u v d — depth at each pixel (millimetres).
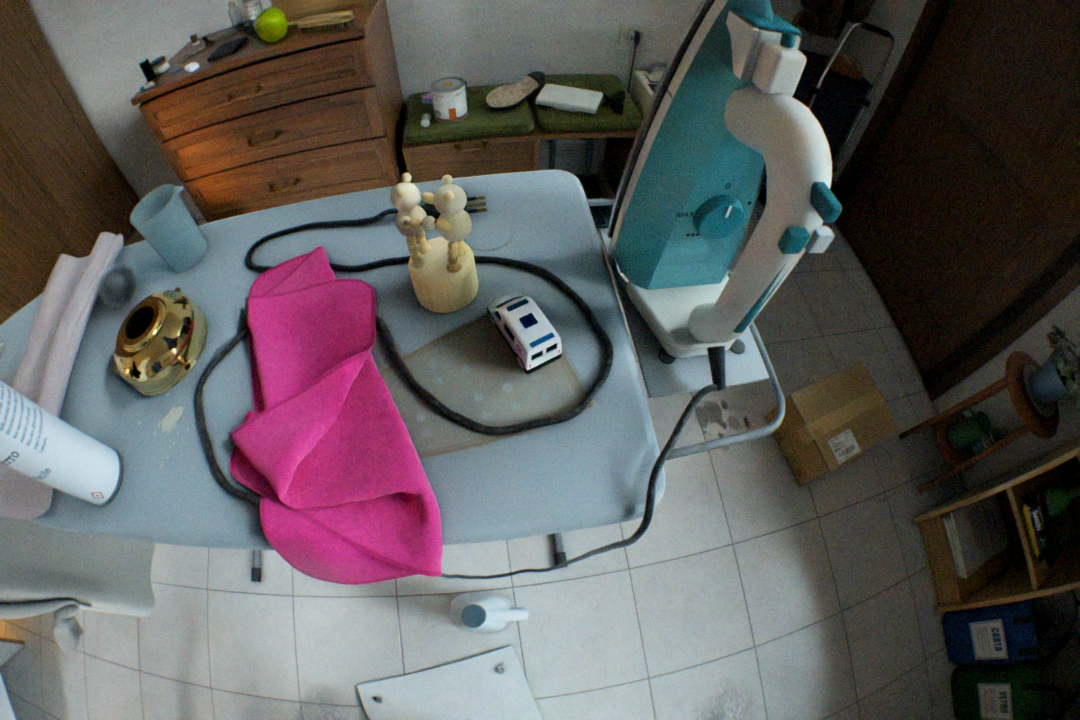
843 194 1672
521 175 475
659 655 937
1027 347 864
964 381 1144
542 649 951
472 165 1407
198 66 870
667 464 1211
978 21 732
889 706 772
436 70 1434
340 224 431
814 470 1082
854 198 1610
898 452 1204
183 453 301
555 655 943
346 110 1100
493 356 356
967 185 1011
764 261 240
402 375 346
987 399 1038
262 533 274
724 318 298
